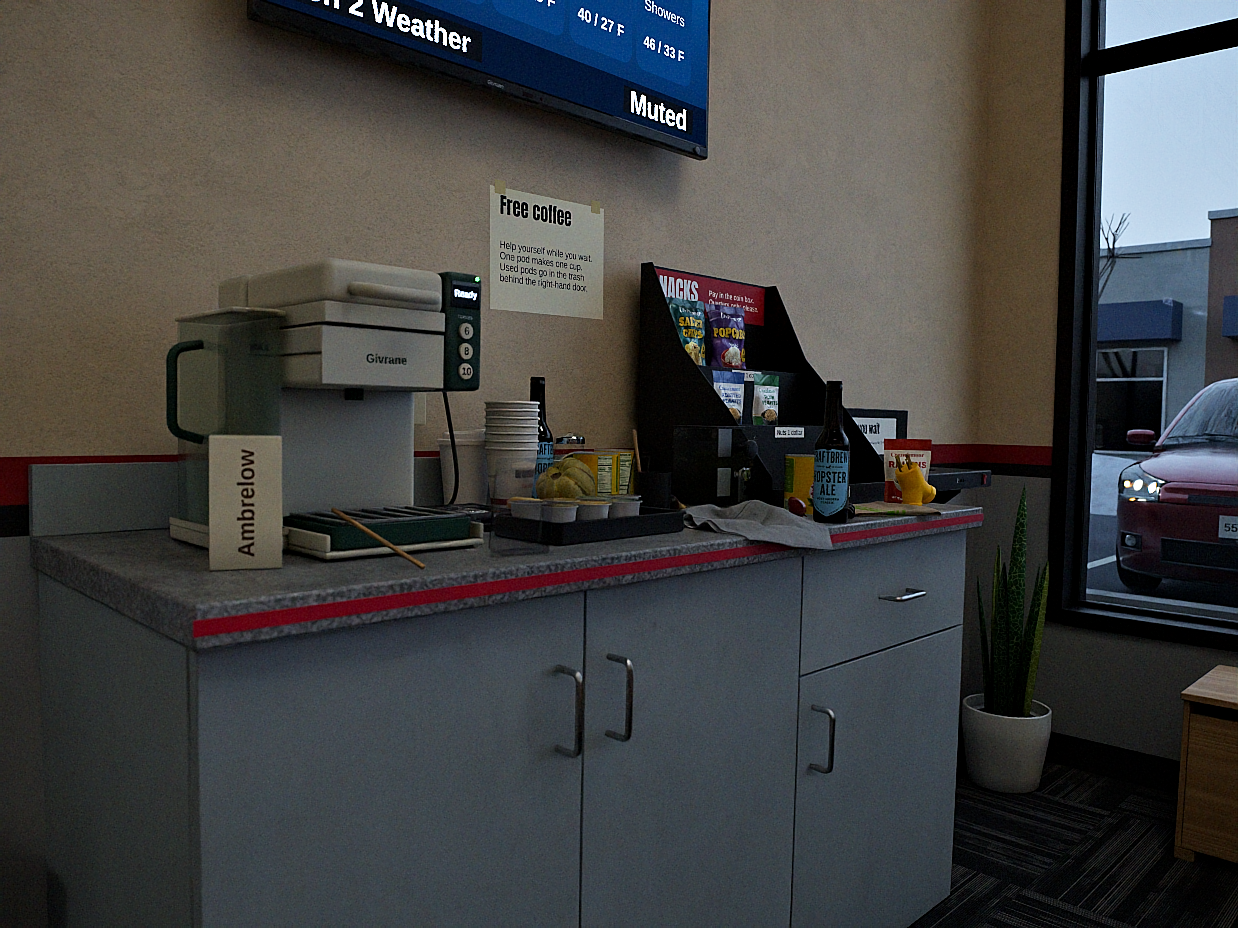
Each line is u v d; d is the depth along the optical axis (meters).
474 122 1.605
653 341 1.840
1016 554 2.759
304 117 1.388
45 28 1.141
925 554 1.722
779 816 1.428
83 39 1.172
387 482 1.211
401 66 1.499
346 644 0.895
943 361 2.874
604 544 1.189
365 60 1.454
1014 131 2.961
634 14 1.756
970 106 2.932
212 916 0.813
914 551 1.692
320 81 1.403
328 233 1.425
